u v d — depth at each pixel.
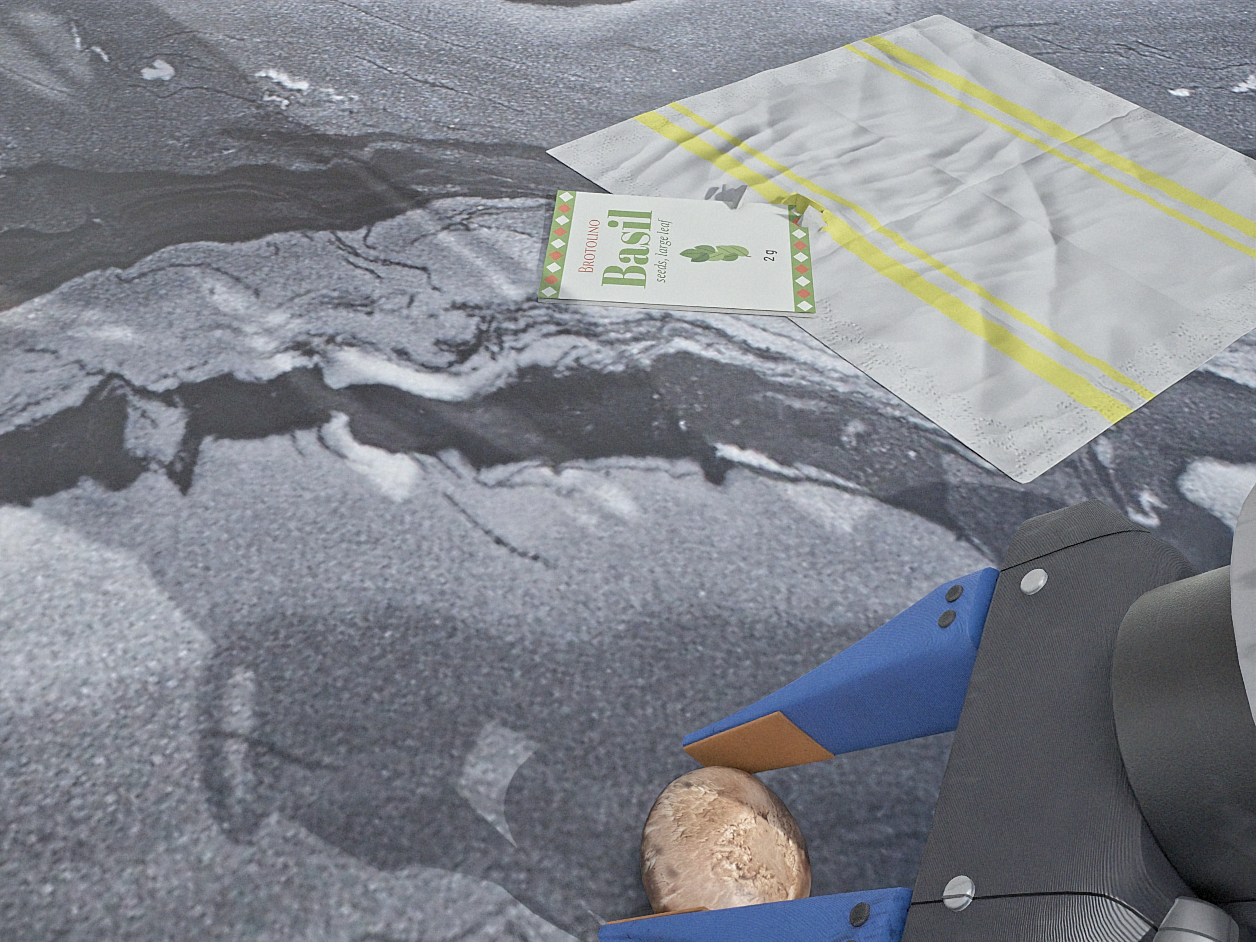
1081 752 0.175
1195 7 0.719
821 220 0.514
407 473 0.404
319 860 0.301
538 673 0.346
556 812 0.313
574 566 0.376
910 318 0.477
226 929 0.288
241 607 0.359
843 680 0.255
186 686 0.338
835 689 0.258
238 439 0.413
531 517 0.391
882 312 0.480
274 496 0.394
